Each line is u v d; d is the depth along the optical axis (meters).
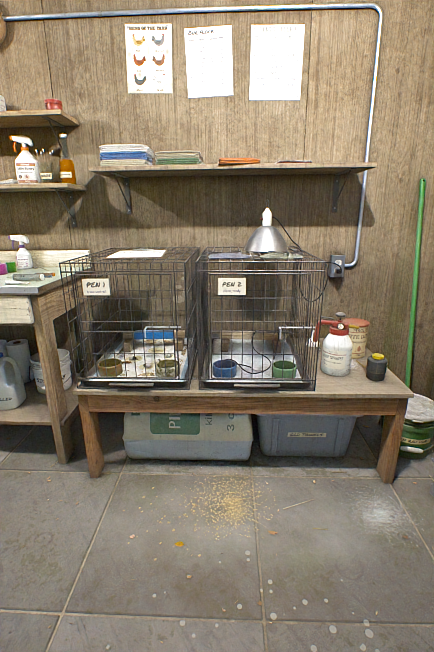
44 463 1.659
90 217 1.836
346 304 1.926
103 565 1.168
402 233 1.800
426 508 1.381
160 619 1.011
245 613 1.021
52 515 1.367
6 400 1.679
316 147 1.694
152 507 1.403
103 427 1.938
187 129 1.691
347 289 1.900
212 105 1.656
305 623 0.998
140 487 1.508
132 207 1.813
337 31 1.546
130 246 1.874
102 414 2.069
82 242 1.878
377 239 1.814
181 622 0.999
